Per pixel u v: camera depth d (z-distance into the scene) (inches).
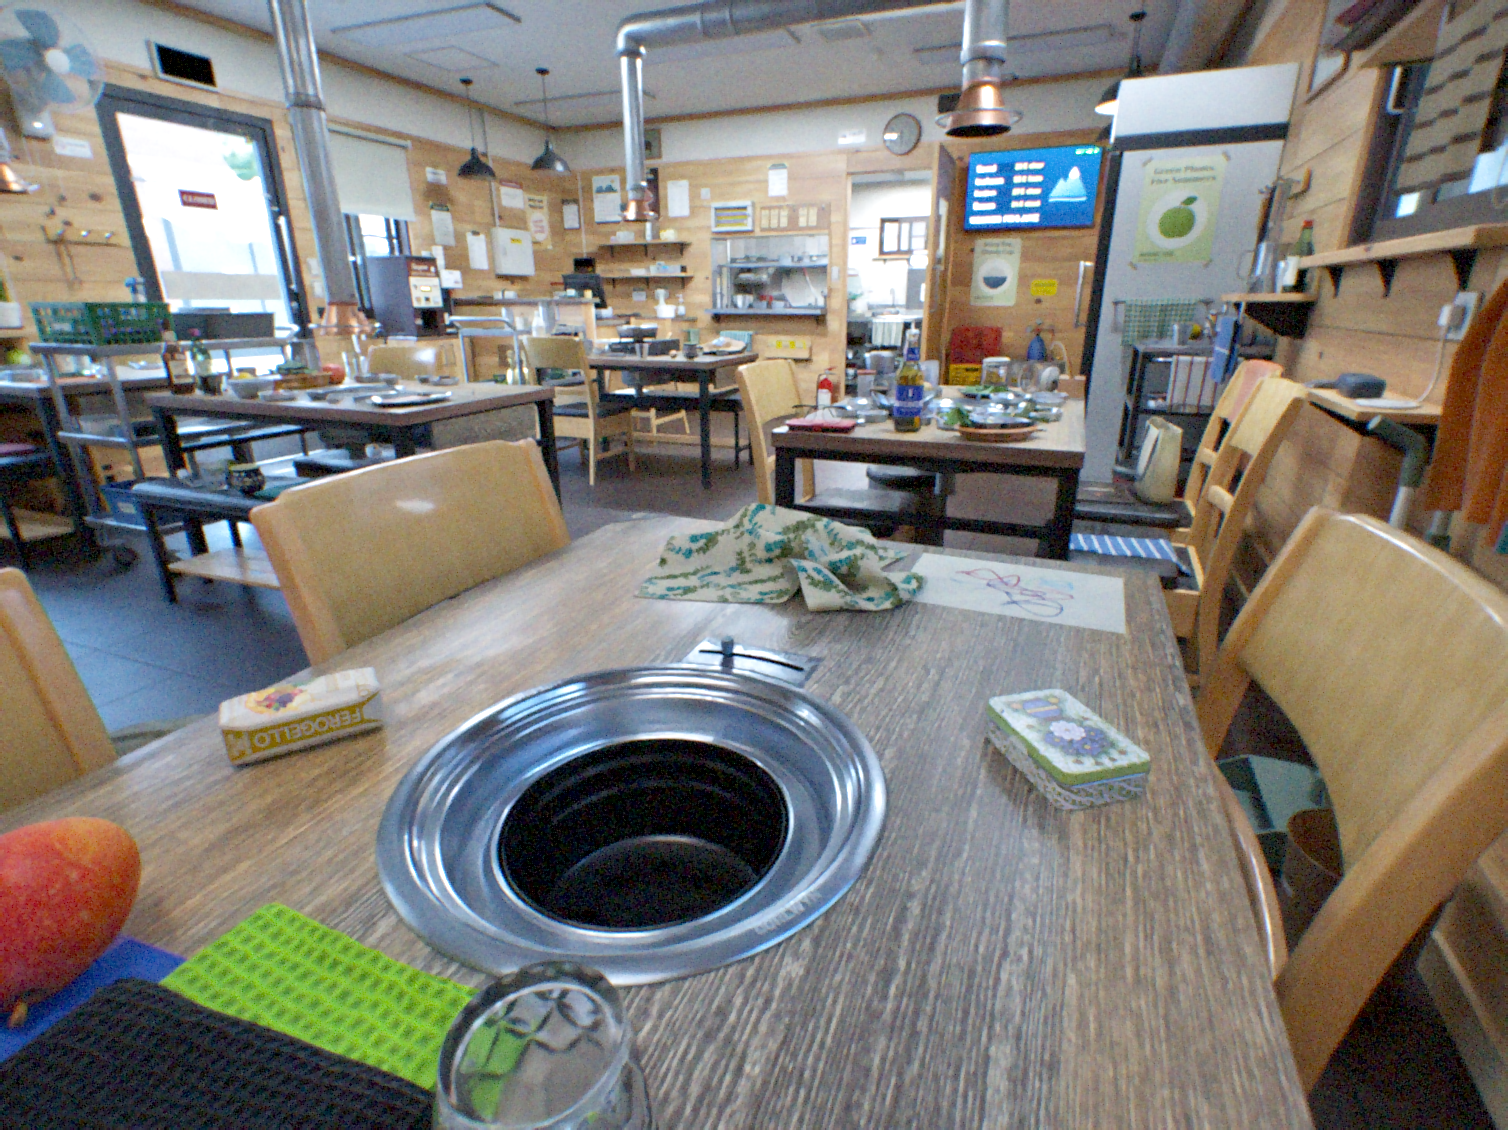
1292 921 46.15
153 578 115.46
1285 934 46.89
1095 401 139.23
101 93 155.73
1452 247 53.51
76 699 23.15
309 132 96.00
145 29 160.75
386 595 34.50
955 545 129.58
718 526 43.05
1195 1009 13.77
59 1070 11.42
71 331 104.76
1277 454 99.46
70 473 118.94
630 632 29.35
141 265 165.35
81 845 14.16
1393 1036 43.48
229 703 21.25
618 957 14.71
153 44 160.89
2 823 18.81
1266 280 99.48
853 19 173.27
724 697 25.44
